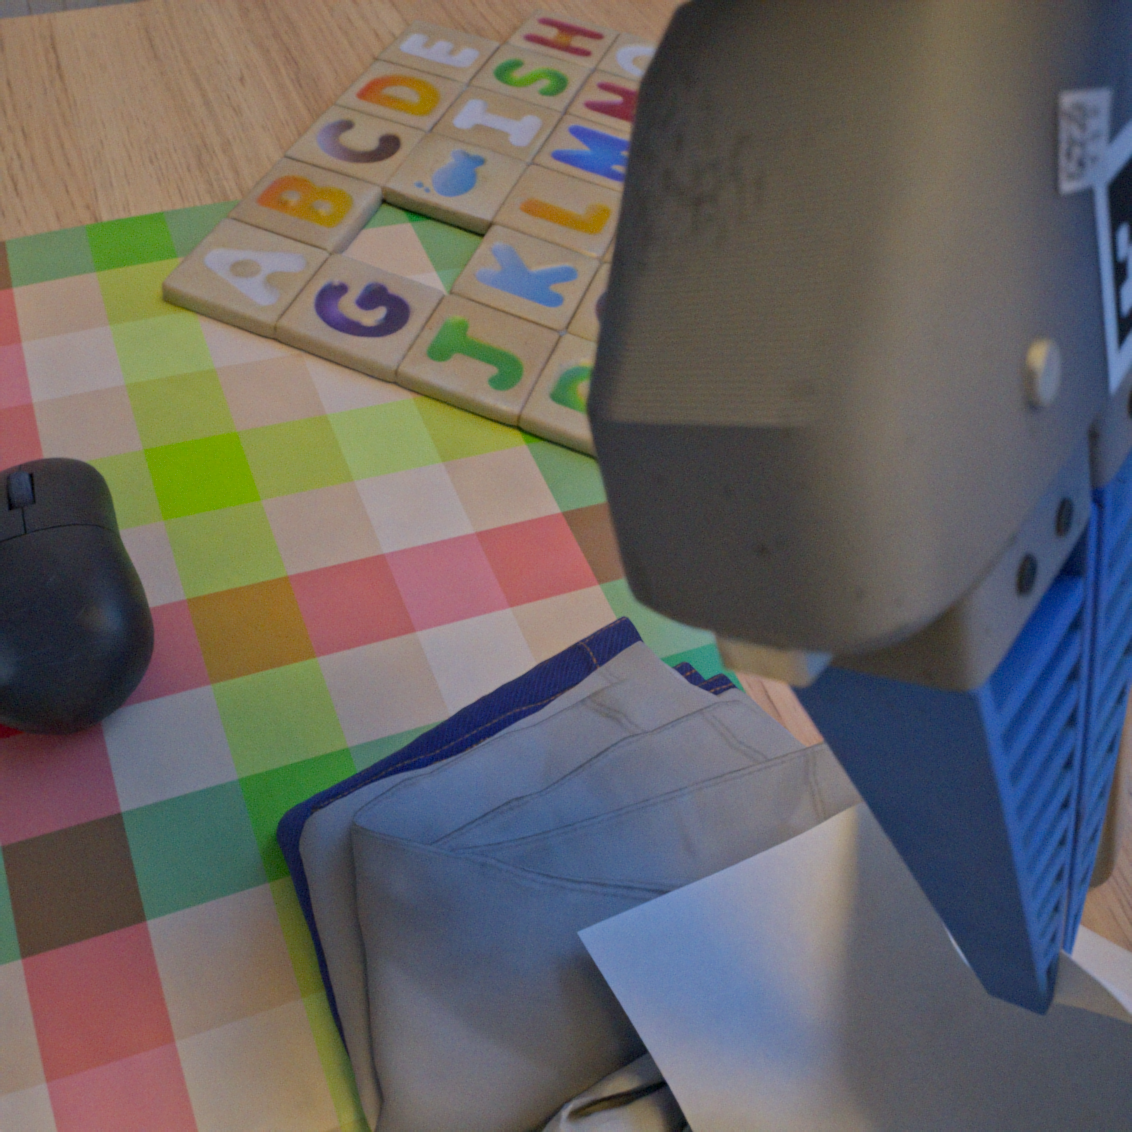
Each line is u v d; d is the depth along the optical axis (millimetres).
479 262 458
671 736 309
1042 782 136
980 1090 259
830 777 306
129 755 327
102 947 295
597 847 283
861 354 75
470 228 481
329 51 561
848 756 135
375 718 344
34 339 416
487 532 391
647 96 90
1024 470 88
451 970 250
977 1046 269
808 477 79
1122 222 95
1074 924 183
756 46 81
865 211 74
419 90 531
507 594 377
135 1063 280
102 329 423
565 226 482
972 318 77
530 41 571
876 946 283
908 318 74
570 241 473
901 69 72
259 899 308
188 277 432
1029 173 78
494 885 262
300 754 334
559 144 514
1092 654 139
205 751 330
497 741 316
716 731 314
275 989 295
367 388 423
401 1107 242
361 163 488
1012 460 86
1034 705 124
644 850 284
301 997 294
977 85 72
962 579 86
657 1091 253
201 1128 273
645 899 272
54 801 316
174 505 380
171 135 503
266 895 308
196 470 390
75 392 404
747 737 316
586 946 253
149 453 392
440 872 254
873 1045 261
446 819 289
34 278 436
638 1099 250
